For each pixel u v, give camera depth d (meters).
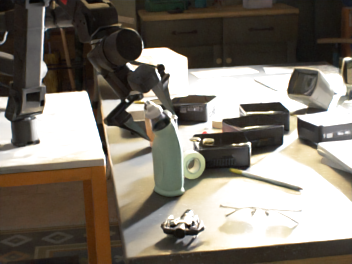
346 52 5.030
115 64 1.500
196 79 2.717
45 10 2.135
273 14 4.718
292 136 1.930
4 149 1.812
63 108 2.216
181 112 2.119
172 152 1.505
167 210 1.455
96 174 1.713
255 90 2.483
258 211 1.430
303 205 1.450
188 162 1.621
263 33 4.712
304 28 5.185
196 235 1.313
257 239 1.301
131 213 1.447
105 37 1.503
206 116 2.102
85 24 1.512
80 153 1.753
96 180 1.716
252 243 1.286
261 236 1.313
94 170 1.710
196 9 4.912
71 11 1.563
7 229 3.610
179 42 4.698
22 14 1.712
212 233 1.336
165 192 1.527
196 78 2.735
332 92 2.185
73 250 3.331
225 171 1.674
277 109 1.989
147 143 1.921
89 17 1.511
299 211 1.346
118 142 1.942
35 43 1.750
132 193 1.558
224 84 2.599
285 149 1.820
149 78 1.476
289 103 2.291
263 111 1.973
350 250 1.294
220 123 2.034
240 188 1.561
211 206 1.466
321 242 1.284
